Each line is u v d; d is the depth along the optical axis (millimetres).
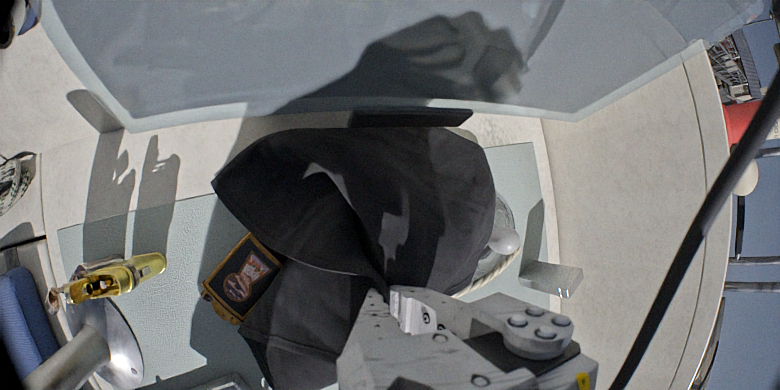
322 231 149
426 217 147
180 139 147
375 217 138
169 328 130
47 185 76
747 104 100
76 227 96
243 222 156
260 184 167
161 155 140
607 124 214
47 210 75
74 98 68
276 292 143
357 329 81
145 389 104
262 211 165
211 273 151
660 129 161
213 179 153
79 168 101
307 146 147
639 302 191
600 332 236
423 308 106
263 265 155
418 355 58
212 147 158
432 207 155
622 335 206
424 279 136
